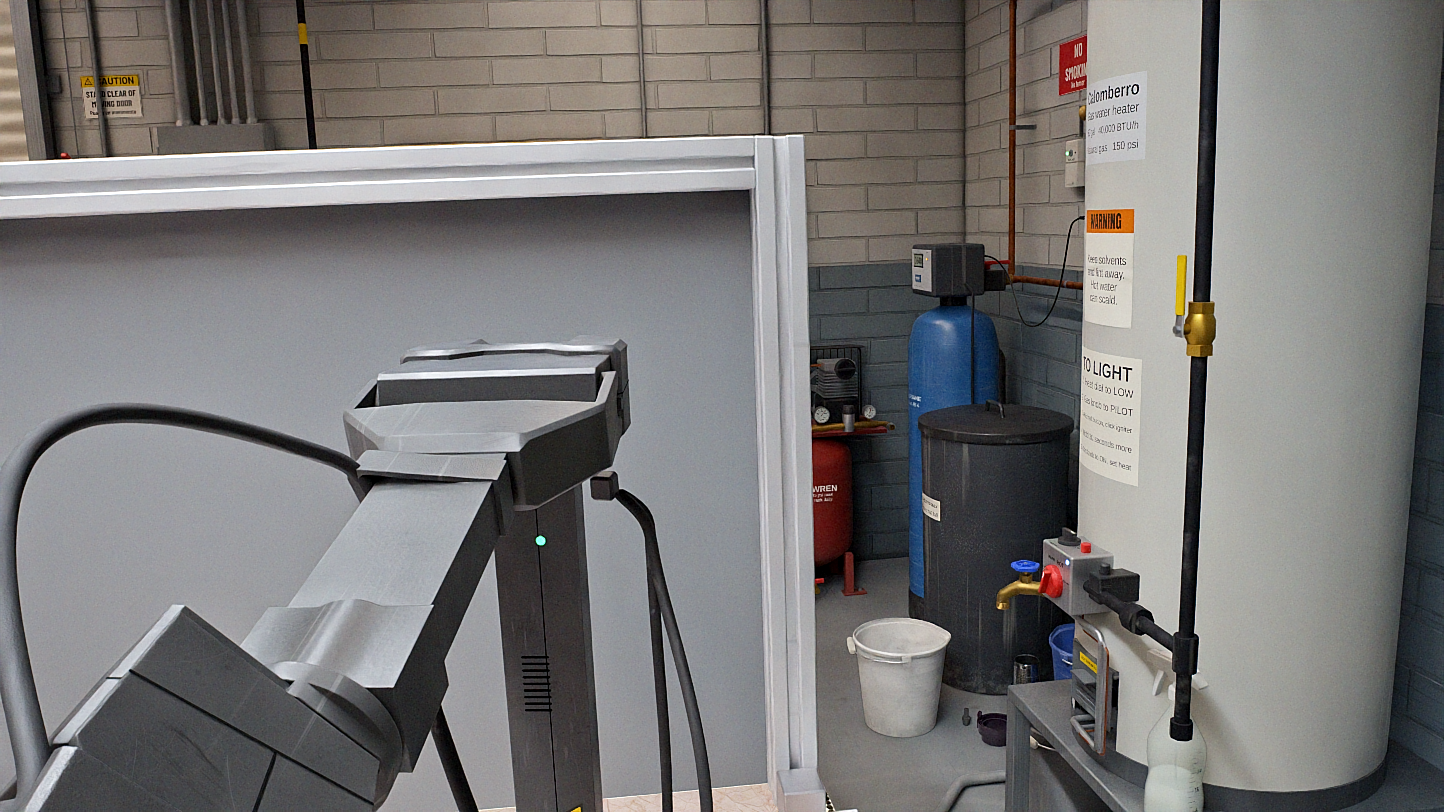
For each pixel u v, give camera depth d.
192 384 0.826
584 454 0.385
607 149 0.795
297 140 3.750
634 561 0.894
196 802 0.191
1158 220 1.672
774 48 3.937
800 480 0.857
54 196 0.754
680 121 3.932
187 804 0.189
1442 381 1.867
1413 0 1.520
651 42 3.869
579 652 0.495
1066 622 3.462
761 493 0.882
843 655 3.407
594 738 0.513
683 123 3.935
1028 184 3.552
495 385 0.409
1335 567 1.650
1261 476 1.638
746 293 0.866
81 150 3.650
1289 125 1.540
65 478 0.826
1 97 3.537
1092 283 1.846
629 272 0.852
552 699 0.500
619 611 0.900
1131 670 1.824
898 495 4.308
